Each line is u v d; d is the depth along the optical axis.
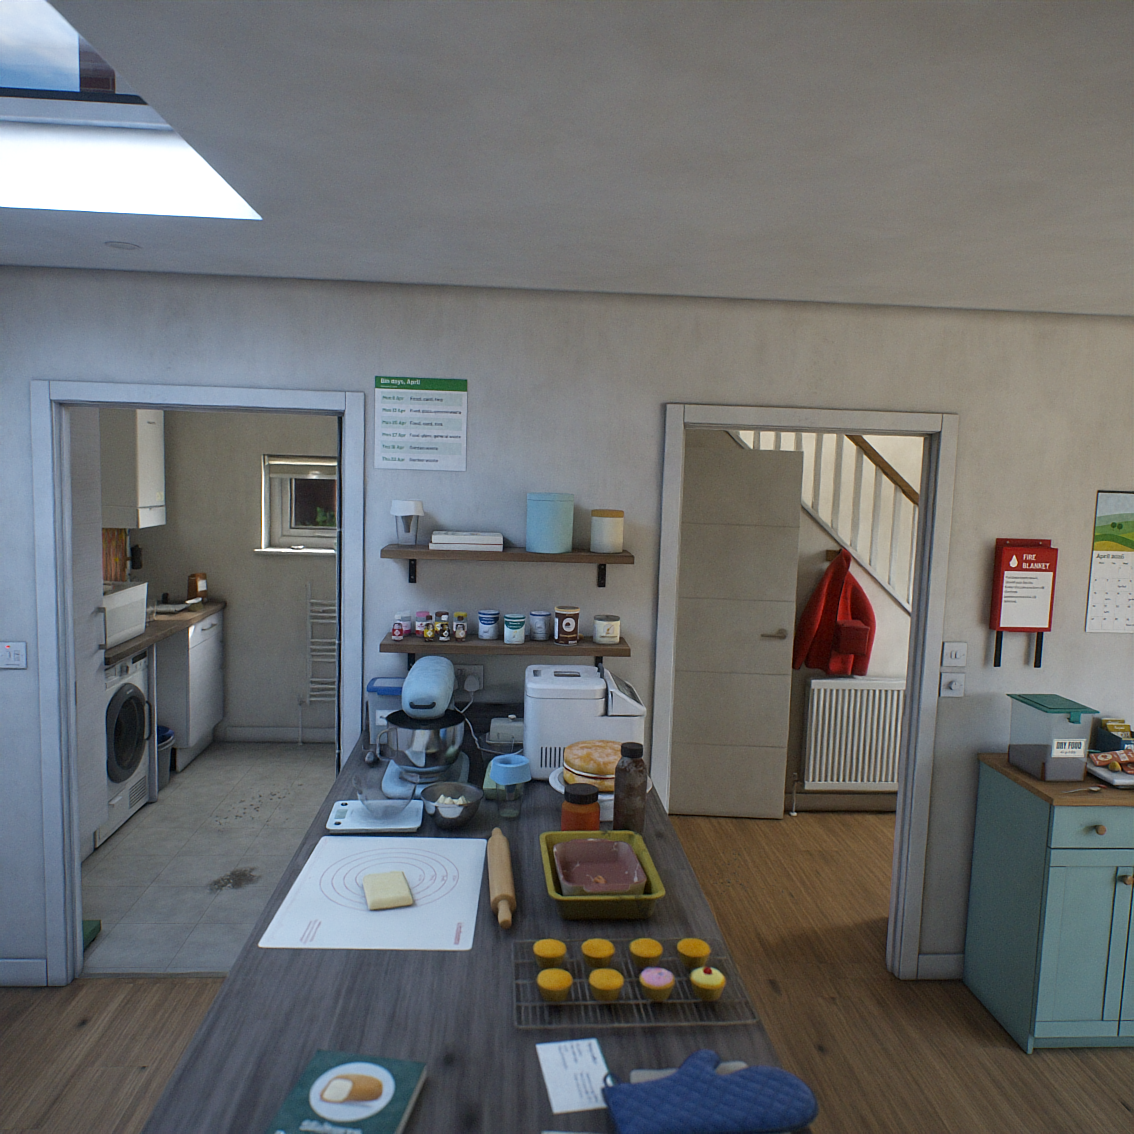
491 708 3.010
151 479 5.191
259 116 1.505
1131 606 3.136
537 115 1.463
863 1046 2.836
